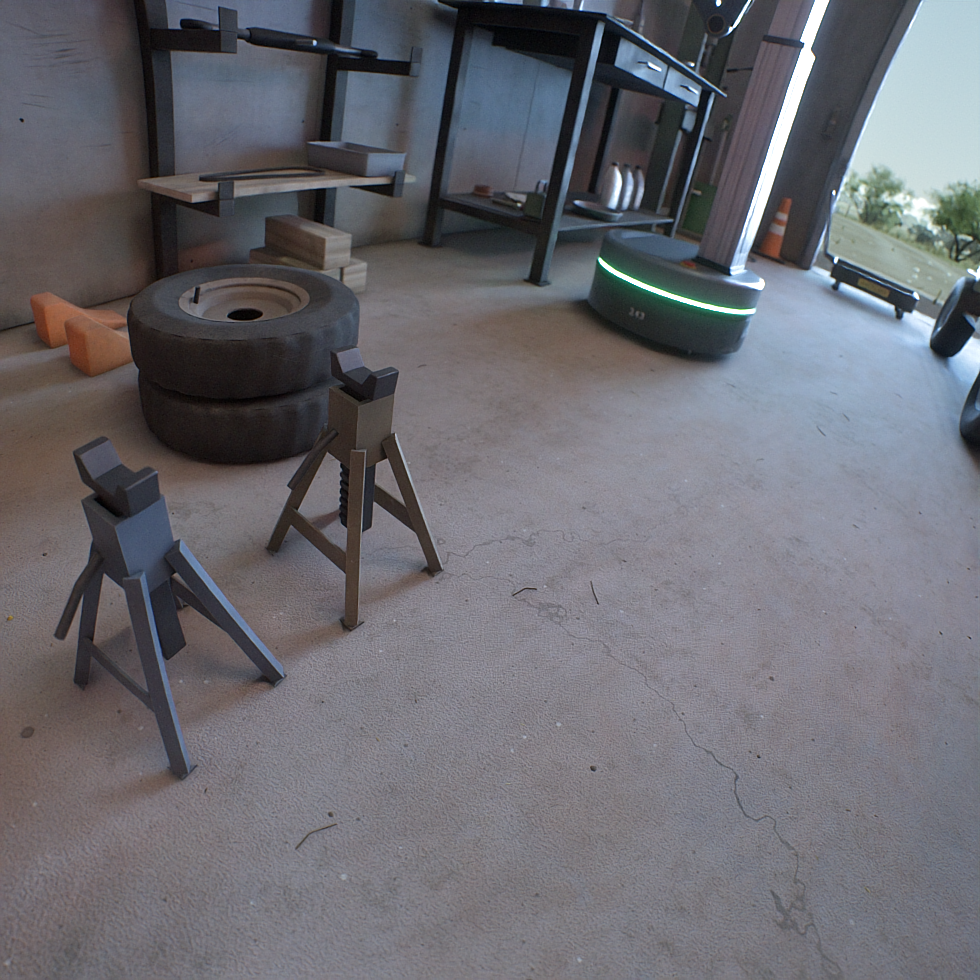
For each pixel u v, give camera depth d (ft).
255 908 1.354
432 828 1.663
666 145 9.749
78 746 1.586
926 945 1.510
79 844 1.363
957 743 2.188
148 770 1.594
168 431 2.786
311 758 1.774
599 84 8.742
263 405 2.777
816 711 2.258
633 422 4.076
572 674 2.253
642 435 3.946
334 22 4.518
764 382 5.346
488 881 1.552
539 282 6.380
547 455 3.513
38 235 3.562
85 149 3.535
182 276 3.058
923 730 2.228
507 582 2.603
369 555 2.581
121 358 3.486
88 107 3.412
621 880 1.603
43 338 3.604
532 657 2.289
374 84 5.364
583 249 8.480
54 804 1.427
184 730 1.739
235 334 2.551
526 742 1.975
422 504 2.934
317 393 2.956
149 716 1.743
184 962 1.209
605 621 2.513
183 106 3.953
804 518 3.495
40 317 3.478
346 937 1.346
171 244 4.401
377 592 2.417
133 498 1.279
